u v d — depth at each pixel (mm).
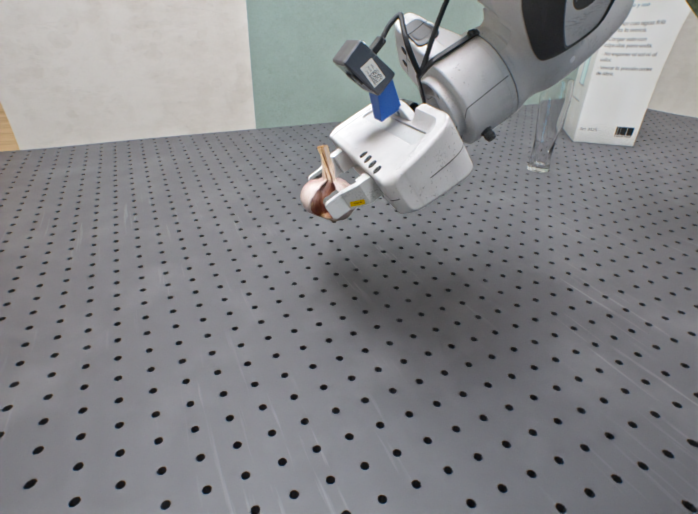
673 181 792
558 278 507
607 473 300
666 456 314
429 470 299
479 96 377
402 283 491
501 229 611
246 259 528
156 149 882
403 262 530
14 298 453
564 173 812
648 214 670
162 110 1060
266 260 527
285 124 1196
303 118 1209
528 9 319
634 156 912
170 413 335
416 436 322
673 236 605
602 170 832
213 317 433
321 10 1097
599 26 377
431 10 1210
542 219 641
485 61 373
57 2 893
